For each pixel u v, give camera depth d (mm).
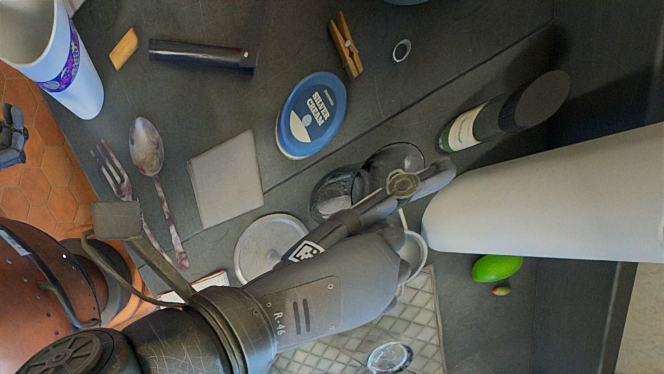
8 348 285
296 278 129
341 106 328
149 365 118
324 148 375
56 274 396
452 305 450
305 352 521
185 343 113
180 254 467
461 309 451
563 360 426
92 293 509
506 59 314
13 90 1086
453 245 369
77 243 746
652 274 317
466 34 309
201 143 390
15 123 257
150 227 455
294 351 523
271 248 440
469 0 297
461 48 314
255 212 423
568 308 391
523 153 350
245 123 373
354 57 322
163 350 114
